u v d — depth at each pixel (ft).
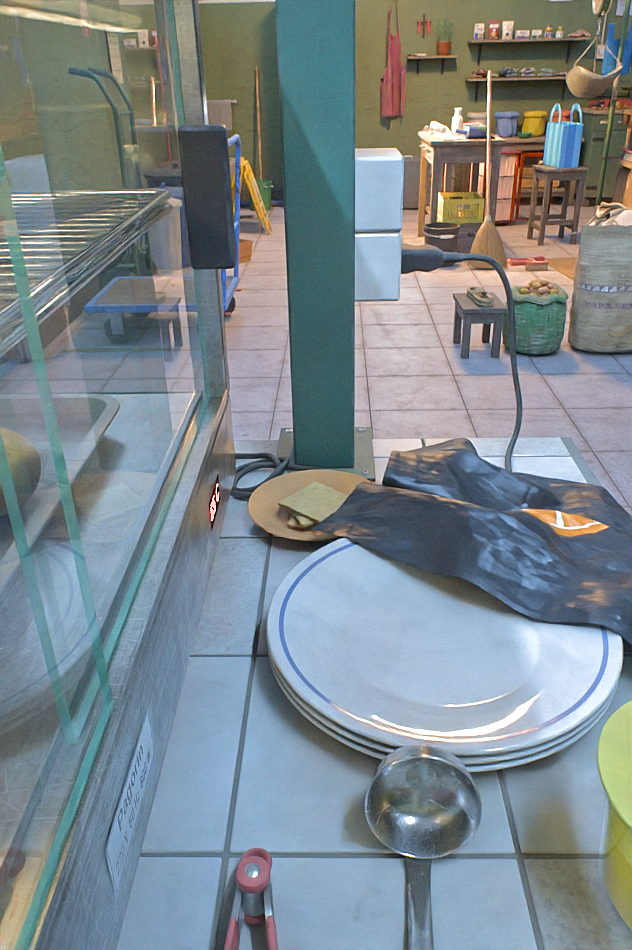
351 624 1.710
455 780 1.293
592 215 23.276
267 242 20.589
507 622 1.706
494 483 2.198
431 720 1.414
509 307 2.336
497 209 21.796
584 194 24.436
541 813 1.337
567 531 1.911
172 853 1.286
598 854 1.270
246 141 25.605
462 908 1.189
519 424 2.553
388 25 23.948
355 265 2.161
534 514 1.903
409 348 12.607
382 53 24.315
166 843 1.297
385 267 2.162
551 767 1.423
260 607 1.869
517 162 21.173
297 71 1.925
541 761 1.436
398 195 2.070
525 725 1.384
